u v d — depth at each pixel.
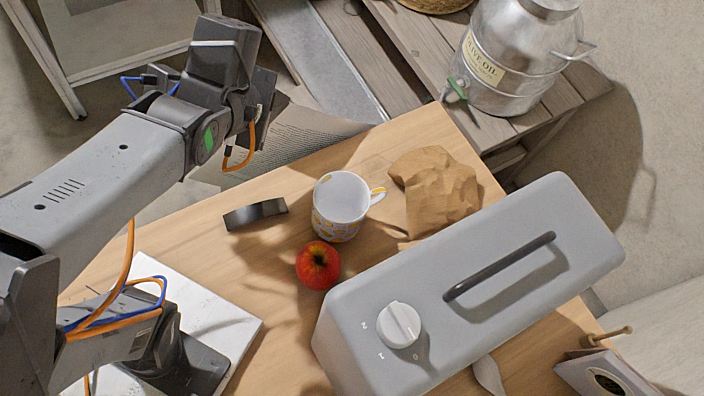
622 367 0.598
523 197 0.516
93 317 0.368
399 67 1.674
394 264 0.470
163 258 0.720
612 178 1.458
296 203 0.781
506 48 1.041
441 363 0.435
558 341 0.736
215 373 0.639
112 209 0.342
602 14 1.264
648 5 1.148
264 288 0.719
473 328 0.451
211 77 0.490
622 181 1.429
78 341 0.358
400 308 0.424
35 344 0.290
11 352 0.269
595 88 1.302
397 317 0.421
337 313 0.447
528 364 0.717
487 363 0.704
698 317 0.934
